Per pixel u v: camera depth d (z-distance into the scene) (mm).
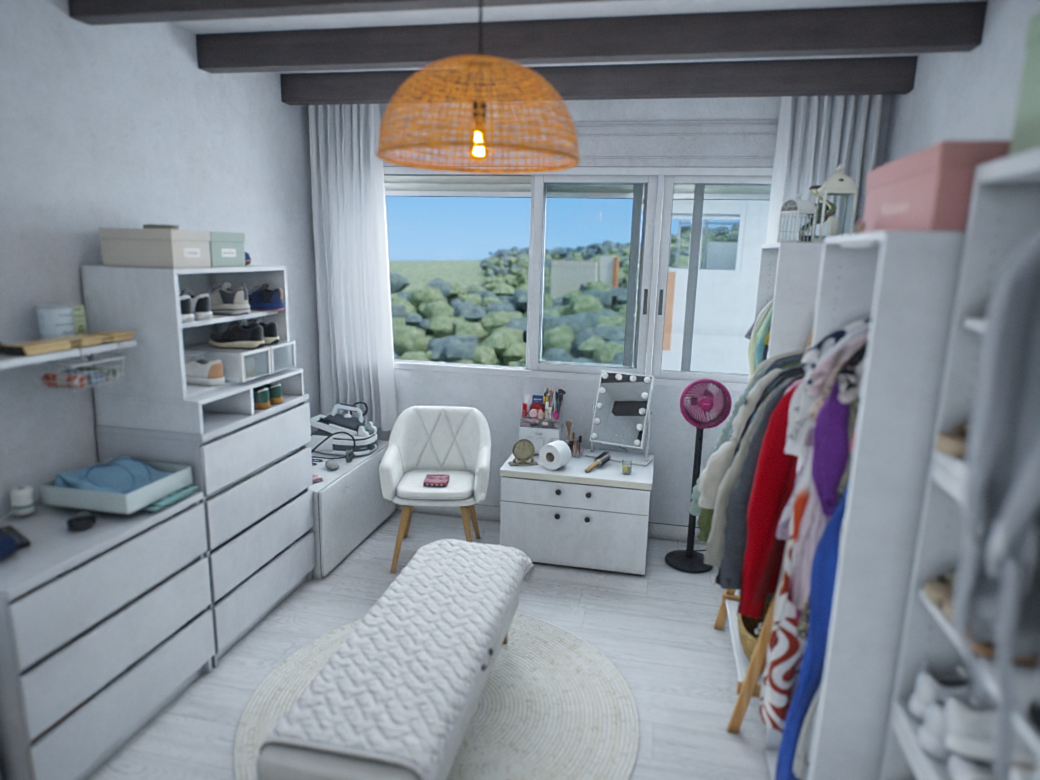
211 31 3040
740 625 2609
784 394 2293
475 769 2268
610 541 3656
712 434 3987
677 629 3160
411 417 3927
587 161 3819
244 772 2226
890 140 3431
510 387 4189
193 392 2619
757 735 2474
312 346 4315
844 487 1822
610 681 2752
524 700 2617
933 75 2913
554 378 4114
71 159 2492
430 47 2877
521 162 3896
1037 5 2097
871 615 1635
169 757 2292
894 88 3159
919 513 1566
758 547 2361
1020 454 890
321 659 2850
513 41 2803
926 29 2495
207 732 2414
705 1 2522
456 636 2235
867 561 1612
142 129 2815
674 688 2729
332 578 3556
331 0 2235
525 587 3516
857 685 1677
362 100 3695
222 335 2944
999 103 2300
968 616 1007
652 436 4064
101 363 2608
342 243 4116
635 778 2255
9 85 2242
